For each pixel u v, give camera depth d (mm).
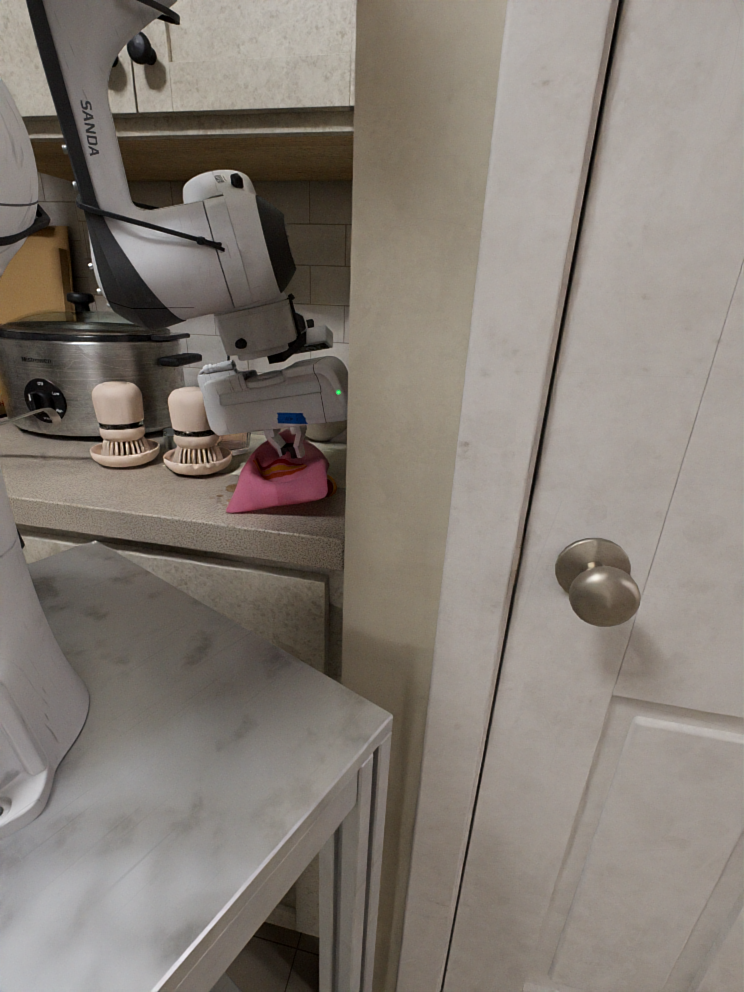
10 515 289
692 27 298
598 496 415
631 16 301
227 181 478
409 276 382
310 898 806
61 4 319
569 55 302
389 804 613
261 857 264
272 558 555
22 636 291
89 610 459
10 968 217
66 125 361
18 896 243
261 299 477
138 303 432
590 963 652
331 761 320
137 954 223
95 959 221
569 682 490
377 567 487
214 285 441
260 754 323
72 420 798
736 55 298
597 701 492
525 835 583
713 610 431
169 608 466
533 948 659
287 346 589
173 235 418
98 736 331
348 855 378
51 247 1094
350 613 515
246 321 537
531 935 649
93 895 244
